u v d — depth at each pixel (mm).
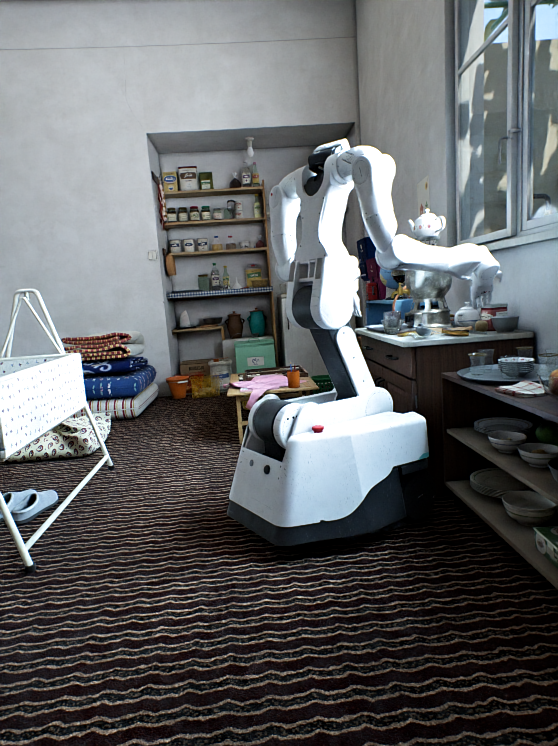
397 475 1775
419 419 1817
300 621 1364
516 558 1602
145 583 1605
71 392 2421
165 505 2208
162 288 4701
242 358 4851
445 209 2854
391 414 1891
